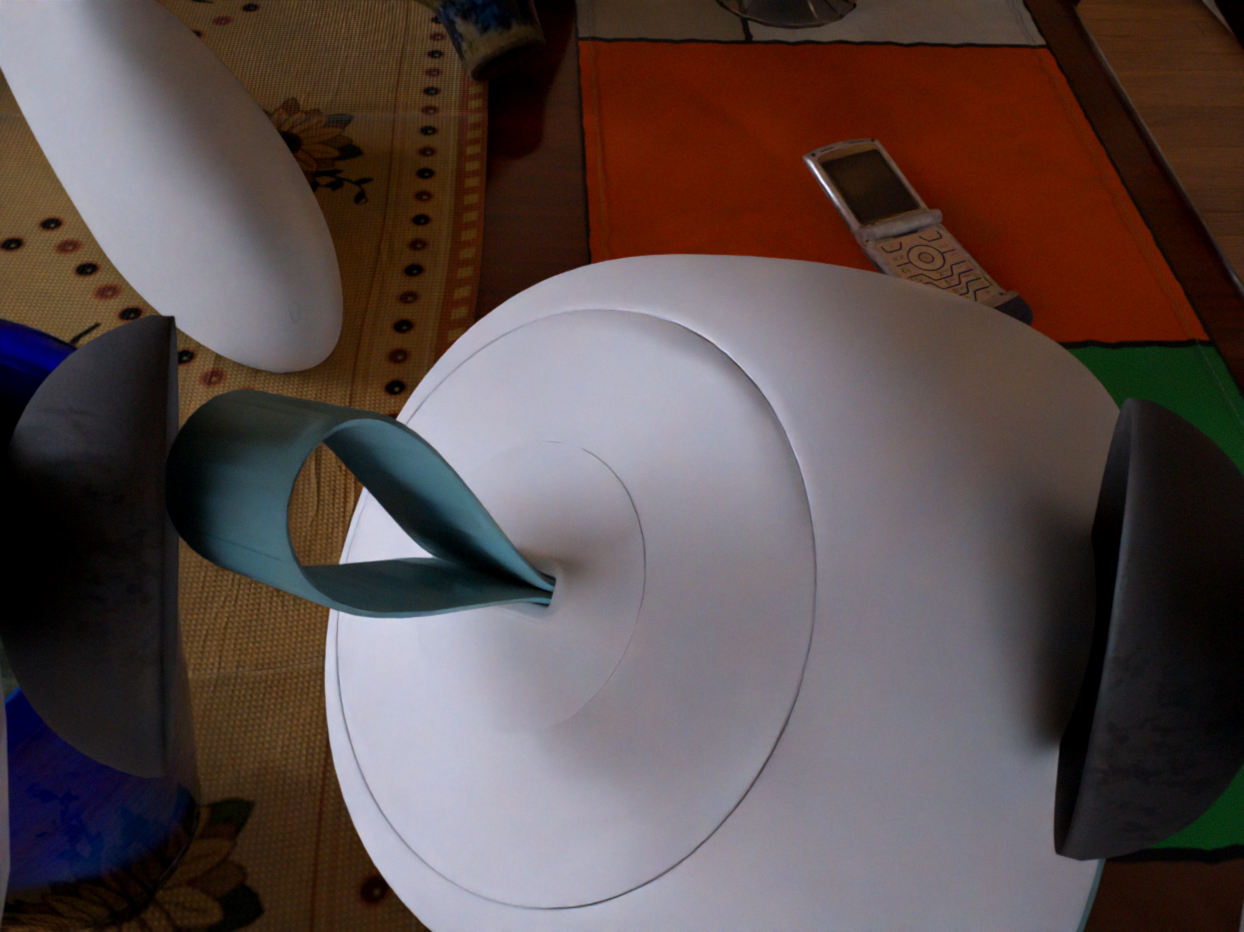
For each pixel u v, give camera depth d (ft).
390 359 1.197
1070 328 1.292
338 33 1.606
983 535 0.328
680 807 0.320
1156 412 0.275
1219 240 5.320
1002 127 1.547
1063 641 0.343
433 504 0.321
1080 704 0.349
